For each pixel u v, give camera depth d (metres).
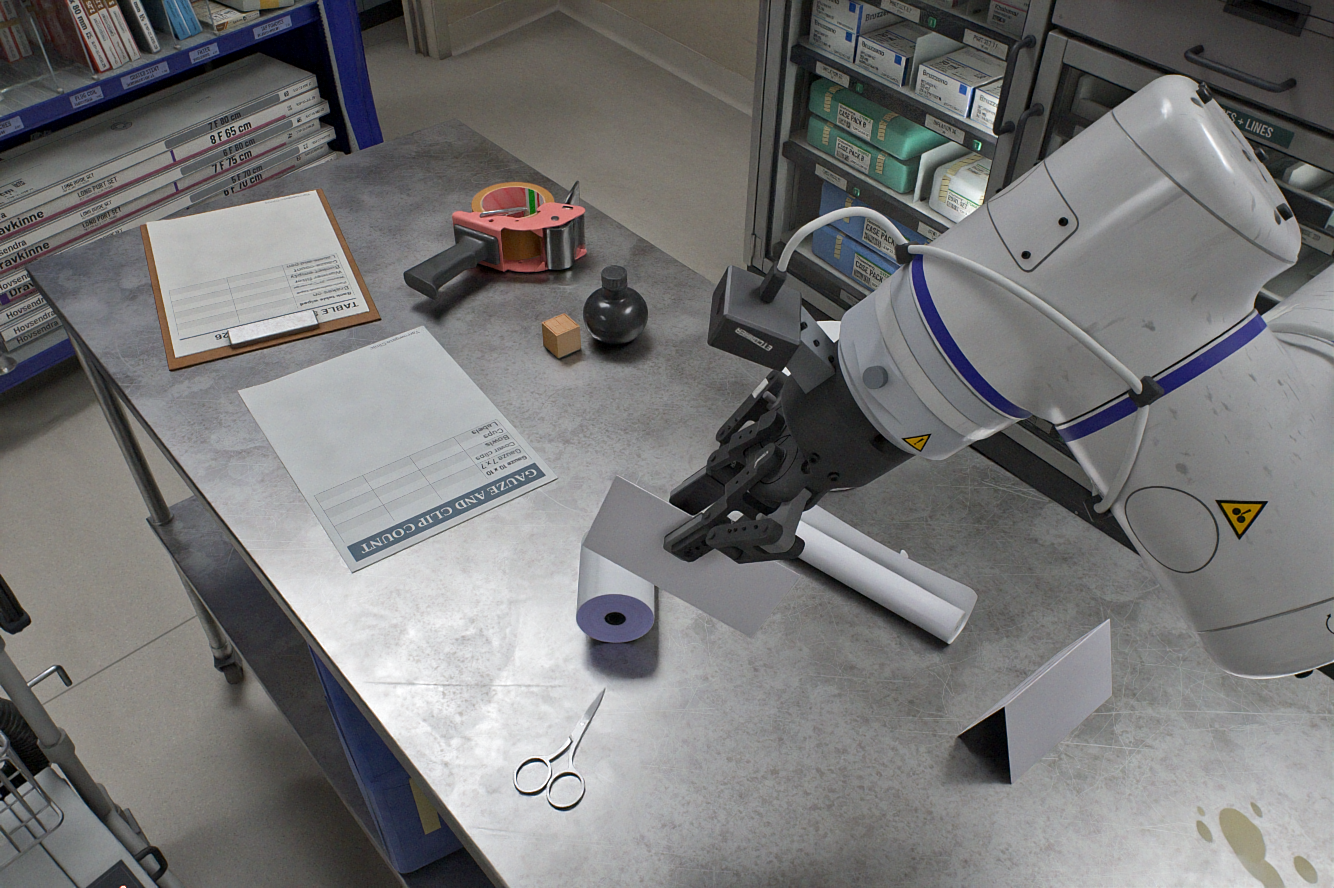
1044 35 1.742
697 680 0.869
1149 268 0.449
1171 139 0.434
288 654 1.416
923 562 0.964
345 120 2.583
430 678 0.867
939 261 0.509
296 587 0.934
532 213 1.351
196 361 1.157
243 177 2.523
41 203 2.178
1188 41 1.555
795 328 0.538
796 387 0.577
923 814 0.786
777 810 0.787
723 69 3.550
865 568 0.920
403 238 1.347
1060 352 0.477
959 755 0.822
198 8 2.348
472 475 1.037
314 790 1.737
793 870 0.754
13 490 2.223
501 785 0.799
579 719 0.841
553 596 0.931
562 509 1.007
